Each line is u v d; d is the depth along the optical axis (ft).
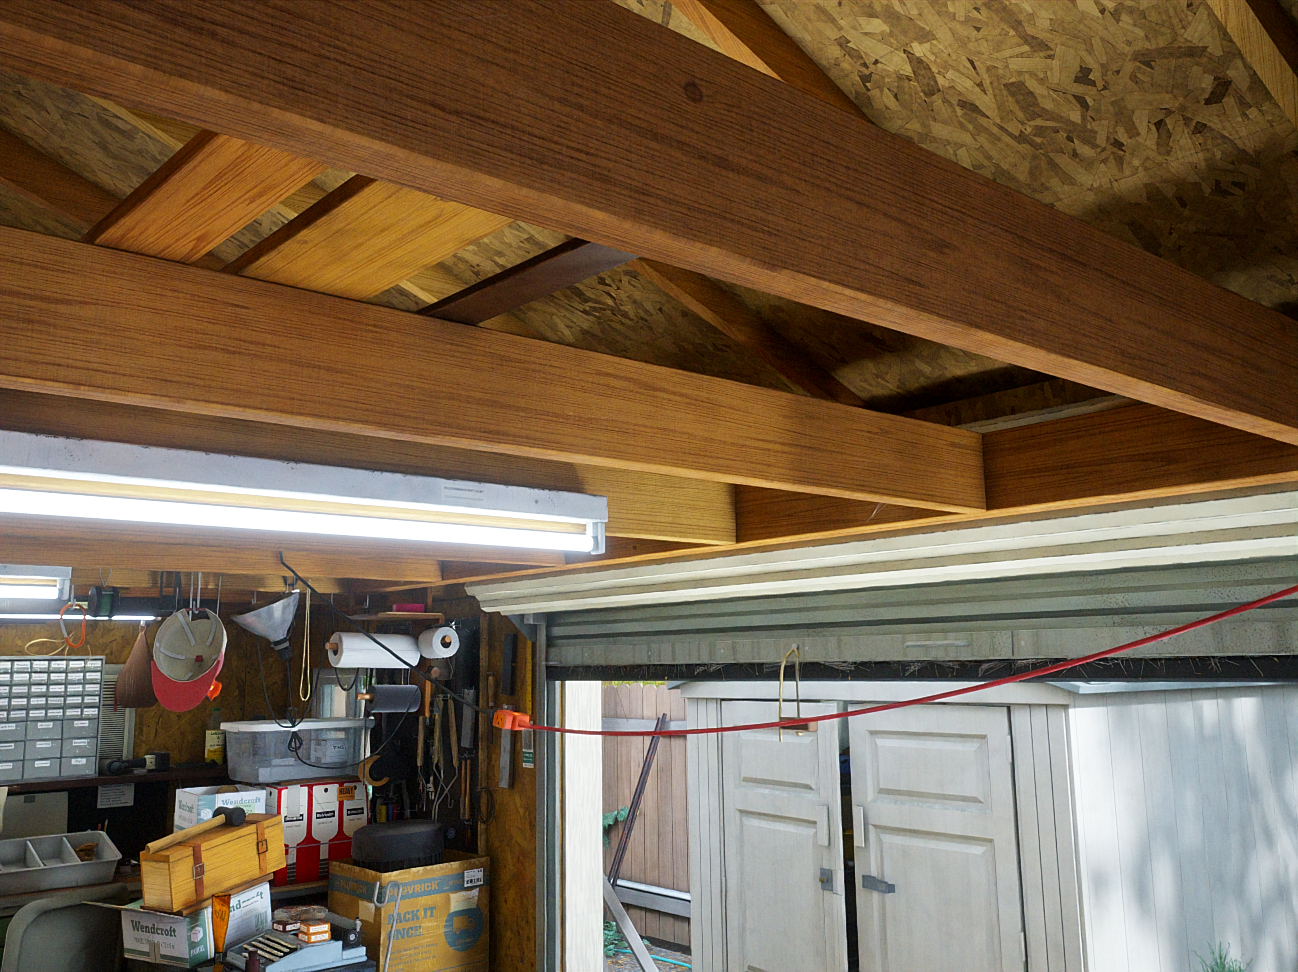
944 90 6.105
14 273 3.314
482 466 6.654
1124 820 12.952
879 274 2.694
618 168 2.188
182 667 9.480
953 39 5.787
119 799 15.534
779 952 15.128
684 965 23.177
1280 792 15.750
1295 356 4.369
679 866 24.741
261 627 11.211
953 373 8.589
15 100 8.636
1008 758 12.951
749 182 2.432
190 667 9.515
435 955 11.958
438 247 3.543
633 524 7.350
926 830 13.730
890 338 8.387
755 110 2.477
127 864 14.481
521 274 3.795
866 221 2.688
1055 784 12.527
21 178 9.096
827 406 5.647
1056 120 6.089
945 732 13.656
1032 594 7.845
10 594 10.208
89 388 3.408
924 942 13.616
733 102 2.433
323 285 3.877
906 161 2.830
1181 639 7.003
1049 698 12.615
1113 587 7.428
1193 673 6.916
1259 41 5.059
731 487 7.984
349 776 13.885
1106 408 6.644
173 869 10.880
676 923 24.646
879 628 8.826
